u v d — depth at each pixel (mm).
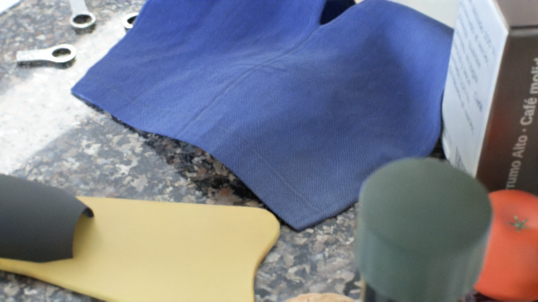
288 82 644
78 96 685
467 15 563
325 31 706
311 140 615
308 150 612
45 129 657
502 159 556
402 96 670
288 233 583
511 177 568
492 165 559
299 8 725
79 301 542
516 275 510
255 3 736
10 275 556
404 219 216
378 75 678
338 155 615
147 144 646
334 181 607
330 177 608
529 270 509
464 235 212
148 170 626
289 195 597
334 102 634
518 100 525
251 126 615
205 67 696
